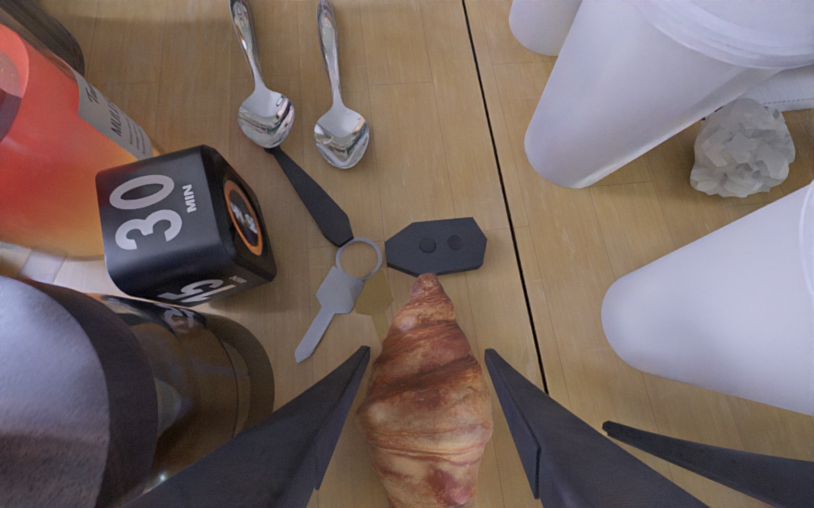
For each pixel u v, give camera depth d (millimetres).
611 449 83
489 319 190
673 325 137
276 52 231
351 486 163
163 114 212
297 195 203
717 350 119
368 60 234
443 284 194
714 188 216
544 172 211
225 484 70
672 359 145
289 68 228
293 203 201
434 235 190
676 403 184
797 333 91
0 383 73
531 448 88
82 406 73
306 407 103
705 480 174
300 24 239
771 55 100
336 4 246
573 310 194
